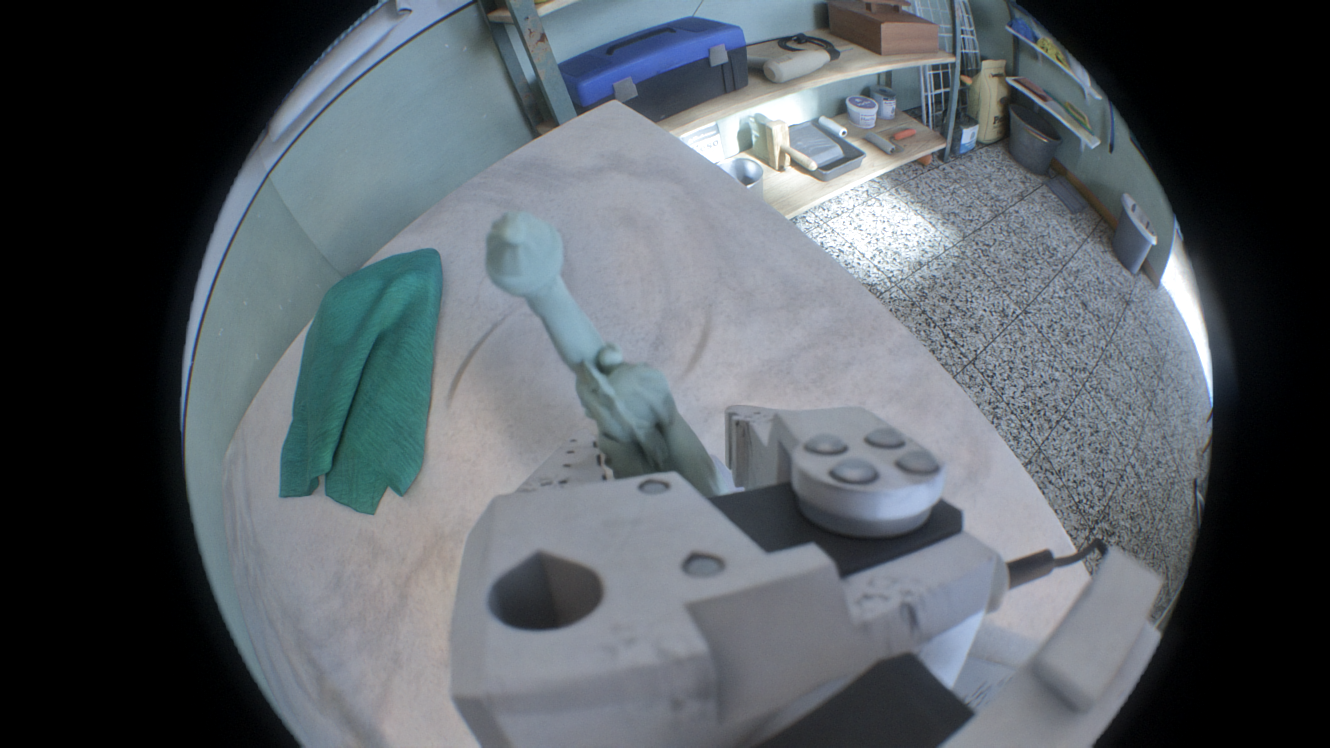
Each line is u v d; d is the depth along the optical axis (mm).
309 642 189
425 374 240
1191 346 929
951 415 196
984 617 157
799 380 214
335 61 335
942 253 1293
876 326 219
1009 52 1092
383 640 188
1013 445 1022
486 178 332
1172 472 814
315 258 805
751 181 1300
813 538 59
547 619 52
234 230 364
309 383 249
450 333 262
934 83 1565
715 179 279
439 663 181
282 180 580
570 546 52
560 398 230
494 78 827
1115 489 891
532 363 241
